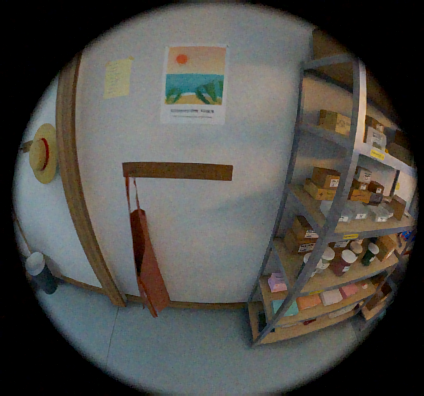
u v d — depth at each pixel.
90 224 0.955
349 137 0.434
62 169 0.752
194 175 0.908
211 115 0.788
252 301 1.503
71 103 0.592
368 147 0.419
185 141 0.843
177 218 1.042
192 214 1.033
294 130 0.827
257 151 0.879
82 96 0.663
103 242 1.120
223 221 1.063
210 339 1.231
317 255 0.617
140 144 0.834
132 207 0.998
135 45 0.573
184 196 0.979
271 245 1.112
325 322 1.194
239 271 1.277
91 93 0.667
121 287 1.374
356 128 0.392
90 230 0.953
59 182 0.886
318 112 0.774
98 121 0.750
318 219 0.651
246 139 0.849
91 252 1.037
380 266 0.822
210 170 0.899
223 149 0.870
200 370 0.949
